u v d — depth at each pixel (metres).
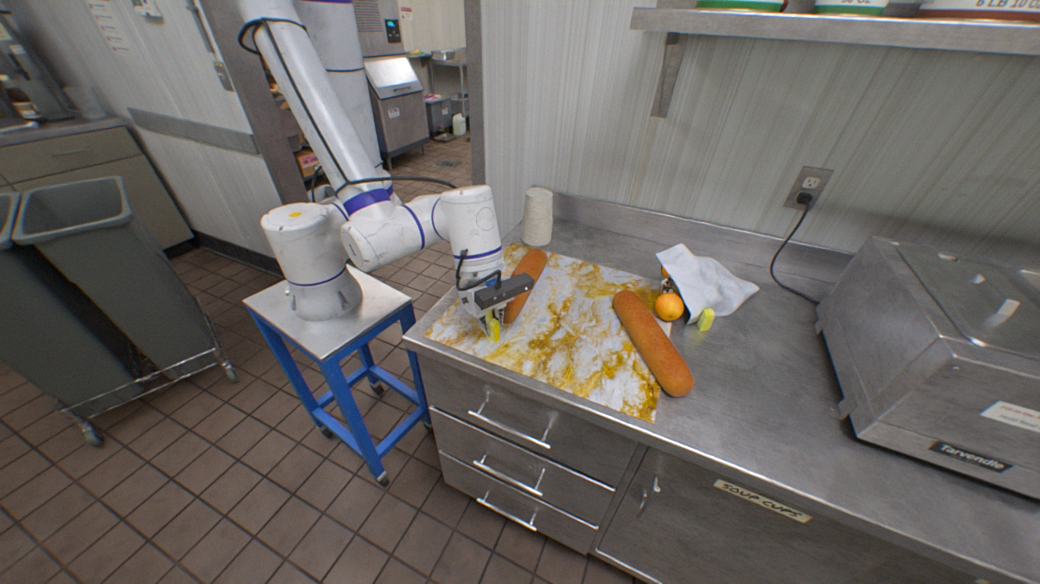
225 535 1.254
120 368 1.457
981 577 0.517
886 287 0.673
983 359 0.491
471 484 1.169
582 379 0.728
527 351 0.782
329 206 0.976
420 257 2.695
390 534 1.276
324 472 1.435
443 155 4.585
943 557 0.525
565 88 1.071
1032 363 0.489
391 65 3.759
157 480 1.386
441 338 0.802
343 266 1.025
